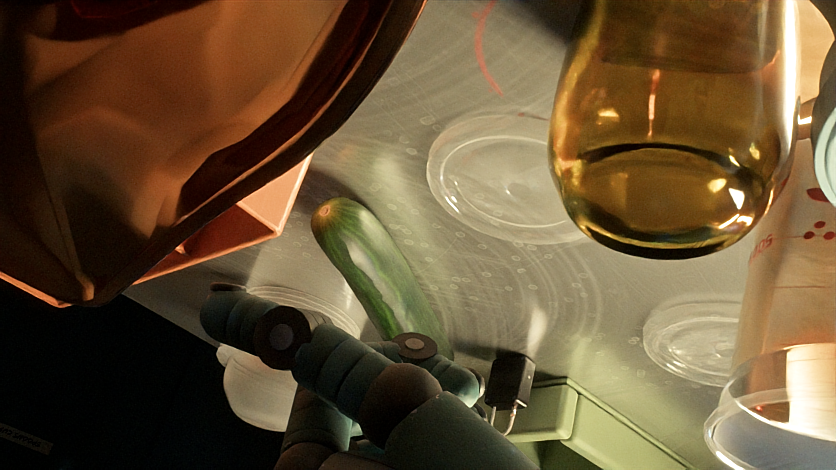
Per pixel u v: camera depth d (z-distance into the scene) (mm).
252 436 1946
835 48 191
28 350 1646
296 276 567
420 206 453
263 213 388
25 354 1640
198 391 1868
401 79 370
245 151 77
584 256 454
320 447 203
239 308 220
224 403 1909
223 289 225
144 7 81
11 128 96
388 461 195
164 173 86
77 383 1701
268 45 71
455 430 191
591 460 605
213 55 76
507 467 186
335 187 459
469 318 554
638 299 478
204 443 1855
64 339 1699
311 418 212
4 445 1585
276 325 213
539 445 688
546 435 584
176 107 82
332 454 200
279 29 69
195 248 452
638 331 510
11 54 93
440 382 239
